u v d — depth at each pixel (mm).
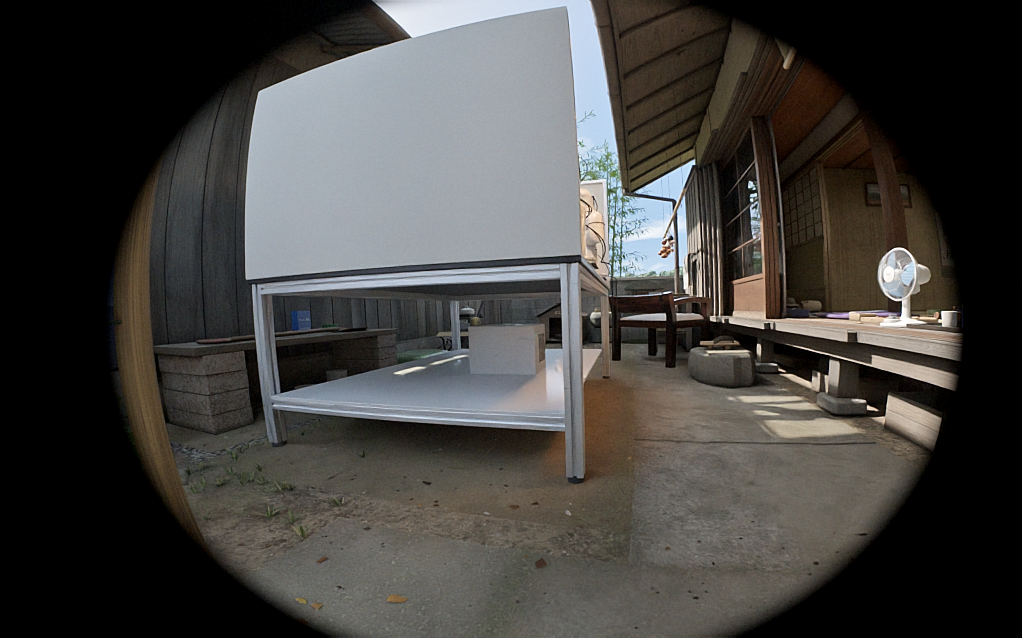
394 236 1032
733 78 2443
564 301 944
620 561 637
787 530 681
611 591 556
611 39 1891
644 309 2936
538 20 882
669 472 1016
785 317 2419
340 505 852
